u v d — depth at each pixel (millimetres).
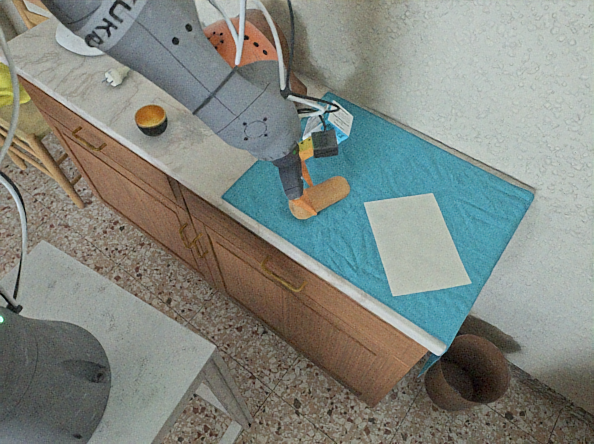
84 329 722
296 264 889
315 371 1512
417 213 877
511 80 785
